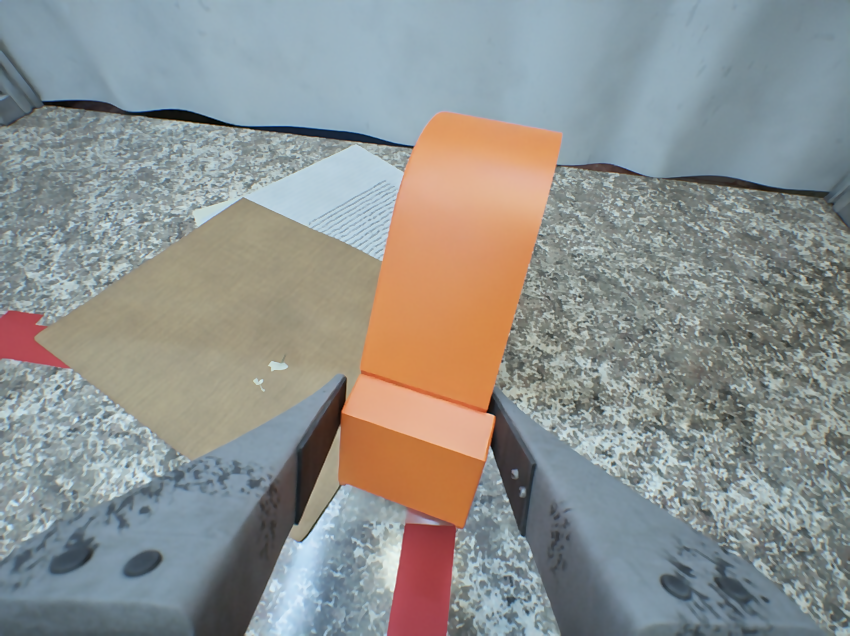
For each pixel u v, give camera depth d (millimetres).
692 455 258
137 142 464
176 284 325
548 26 370
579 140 451
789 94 396
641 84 407
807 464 258
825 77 377
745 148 447
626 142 457
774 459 259
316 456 112
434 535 222
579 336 315
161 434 244
